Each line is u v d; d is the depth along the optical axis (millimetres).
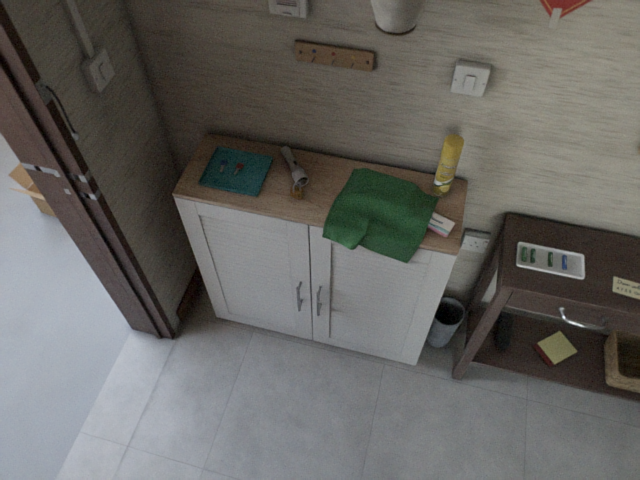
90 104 1457
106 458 2087
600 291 1581
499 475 2028
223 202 1649
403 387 2233
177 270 2274
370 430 2133
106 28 1456
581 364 2072
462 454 2074
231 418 2170
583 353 2098
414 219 1580
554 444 2090
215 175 1712
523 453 2073
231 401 2211
